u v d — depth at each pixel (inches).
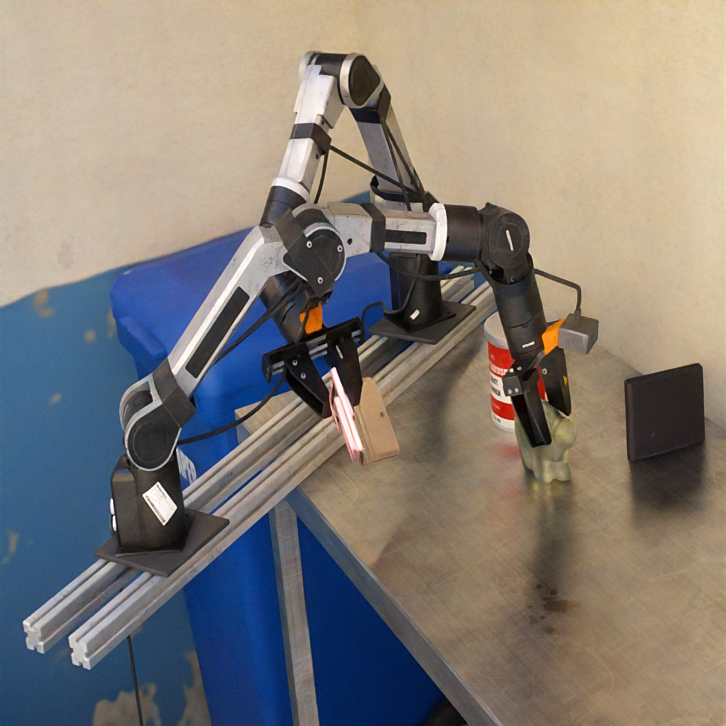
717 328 88.03
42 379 123.17
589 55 94.95
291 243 79.18
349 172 129.92
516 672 72.04
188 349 80.16
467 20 108.87
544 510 83.65
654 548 79.17
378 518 85.24
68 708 130.44
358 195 130.70
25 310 121.37
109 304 124.02
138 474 81.09
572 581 77.66
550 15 98.31
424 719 121.62
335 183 129.63
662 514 81.77
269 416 97.33
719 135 84.32
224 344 80.49
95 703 131.34
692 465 85.55
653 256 92.71
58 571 127.34
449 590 78.43
